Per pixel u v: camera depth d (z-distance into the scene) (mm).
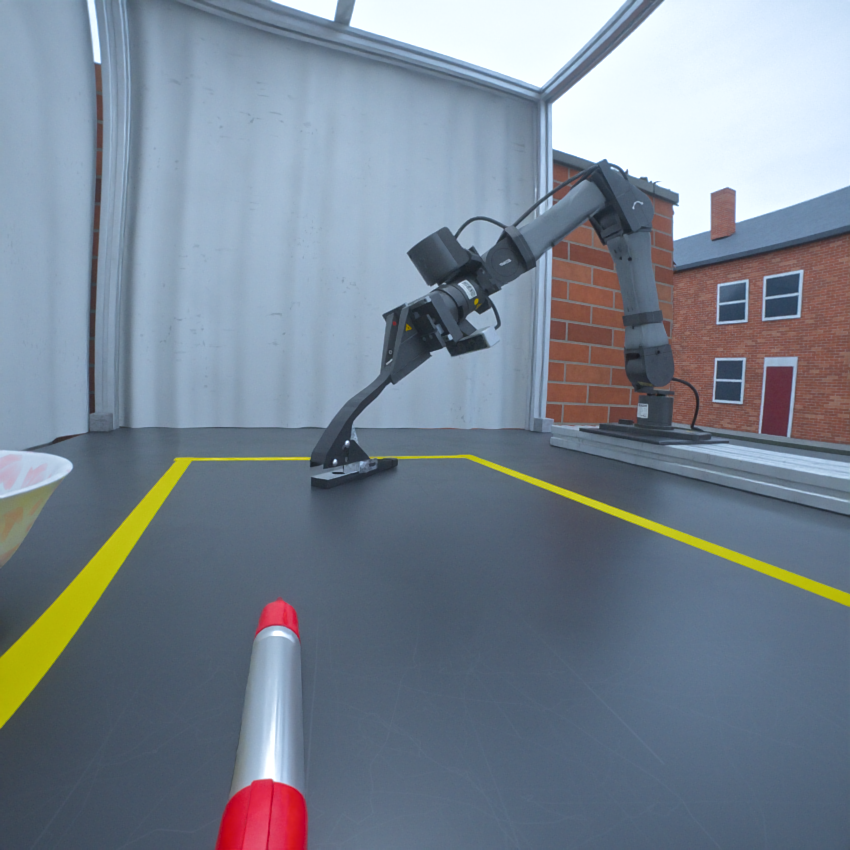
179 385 924
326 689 155
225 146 913
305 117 955
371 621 208
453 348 684
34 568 224
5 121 529
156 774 110
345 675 165
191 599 212
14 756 113
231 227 945
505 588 250
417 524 365
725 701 146
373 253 1058
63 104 671
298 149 964
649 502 456
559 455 776
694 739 129
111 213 804
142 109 831
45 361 639
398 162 1051
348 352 1083
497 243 642
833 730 134
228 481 475
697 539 334
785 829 103
